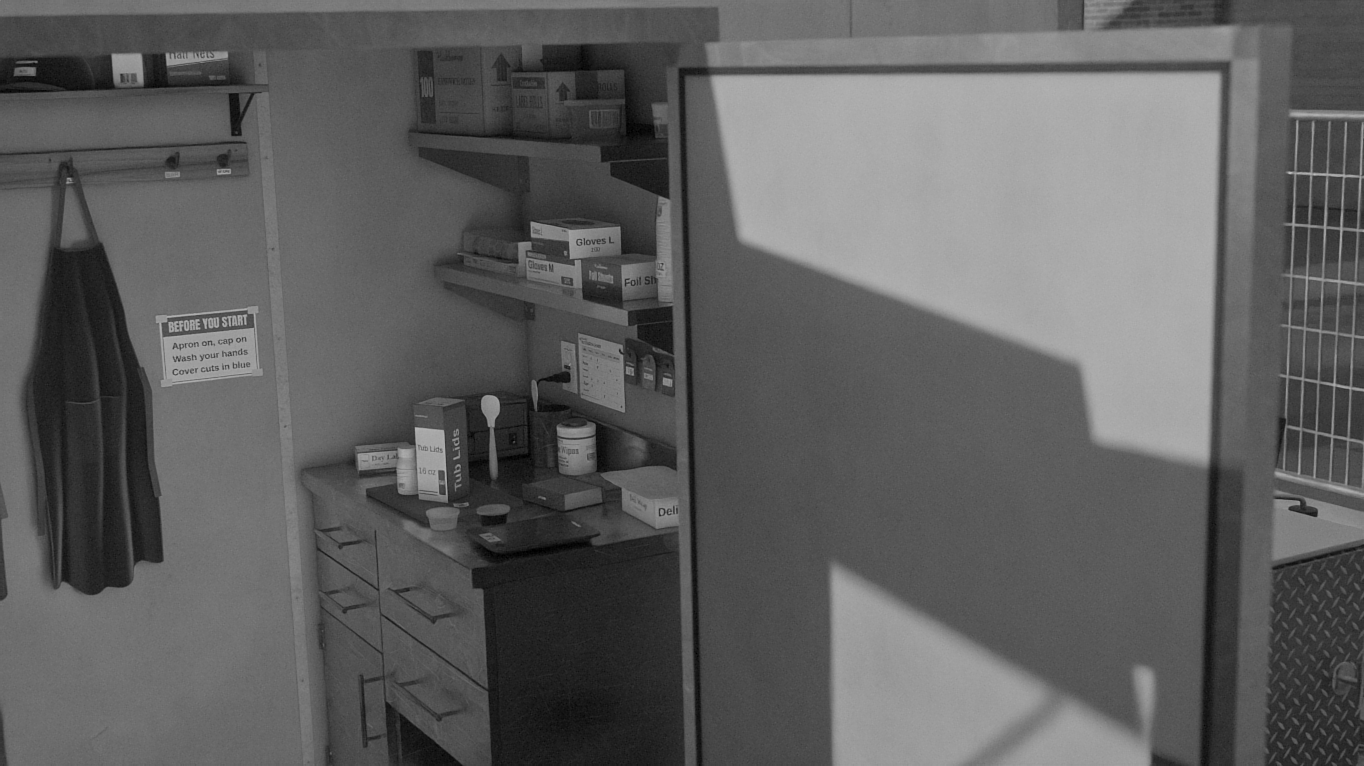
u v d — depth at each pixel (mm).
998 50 1718
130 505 3786
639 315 3265
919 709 1948
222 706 3960
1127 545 1663
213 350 3828
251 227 3833
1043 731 1789
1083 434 1692
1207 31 1511
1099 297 1653
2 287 3589
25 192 3585
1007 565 1802
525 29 2107
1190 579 1605
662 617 3379
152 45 1890
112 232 3684
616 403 3841
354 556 3777
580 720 3319
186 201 3753
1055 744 1777
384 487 3717
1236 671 1573
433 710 3468
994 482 1803
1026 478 1764
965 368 1817
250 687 3988
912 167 1845
